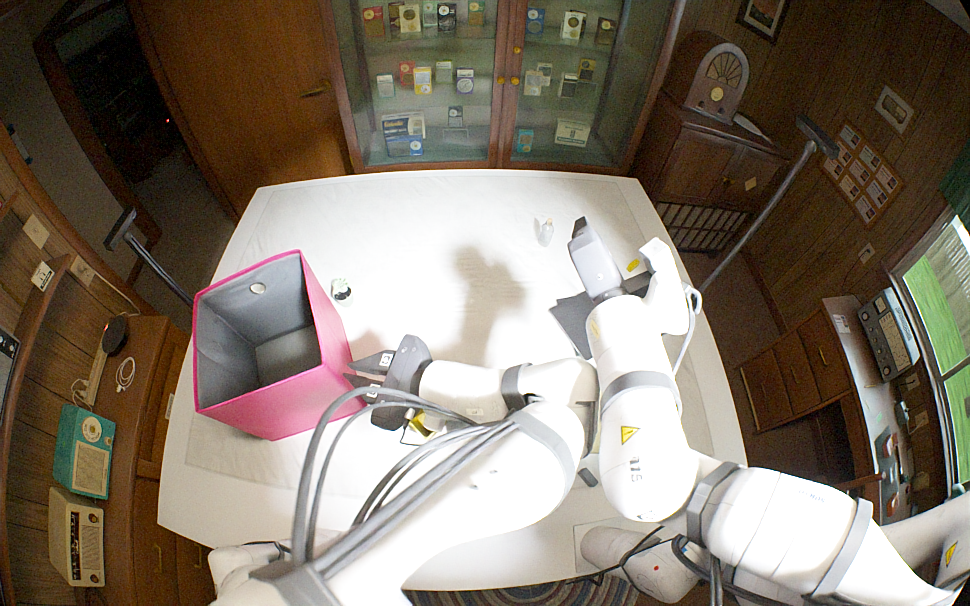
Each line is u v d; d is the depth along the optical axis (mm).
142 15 578
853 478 718
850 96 677
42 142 629
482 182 1146
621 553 365
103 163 1241
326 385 520
